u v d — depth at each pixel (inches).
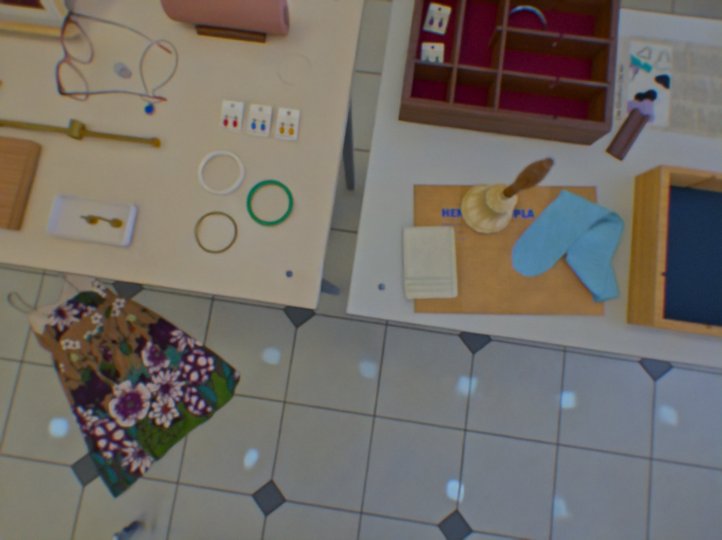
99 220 18.47
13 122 18.72
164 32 19.82
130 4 20.05
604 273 17.46
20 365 50.73
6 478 48.92
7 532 48.11
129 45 19.75
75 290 51.77
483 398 49.57
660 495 47.89
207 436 49.31
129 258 18.34
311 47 19.64
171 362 50.27
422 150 18.88
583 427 49.00
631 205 18.43
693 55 19.34
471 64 19.18
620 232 17.57
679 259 17.84
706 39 19.47
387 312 17.90
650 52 19.38
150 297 51.65
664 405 49.24
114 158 18.99
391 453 48.83
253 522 47.96
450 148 18.88
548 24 19.41
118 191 18.77
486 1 19.52
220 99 19.33
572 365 49.98
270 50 19.64
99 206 18.56
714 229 18.00
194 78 19.48
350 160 41.54
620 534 47.37
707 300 17.59
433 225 18.25
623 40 19.48
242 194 18.69
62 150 19.07
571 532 47.45
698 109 18.97
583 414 49.20
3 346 51.02
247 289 18.10
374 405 49.59
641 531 47.39
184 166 18.90
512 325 17.76
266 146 18.99
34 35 19.88
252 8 17.88
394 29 19.72
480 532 47.60
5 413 49.92
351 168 44.03
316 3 19.95
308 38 19.70
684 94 19.08
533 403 49.43
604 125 17.22
